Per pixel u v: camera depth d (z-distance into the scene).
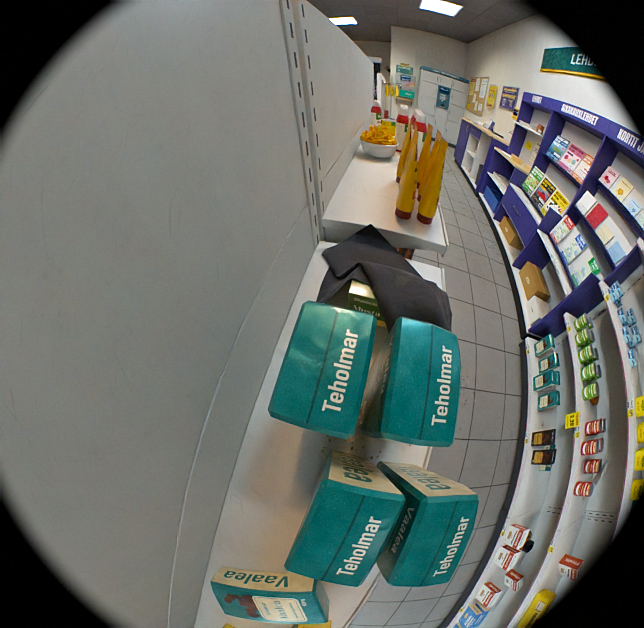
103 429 0.062
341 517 0.088
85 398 0.052
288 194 0.257
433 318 0.260
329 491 0.098
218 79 0.072
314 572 0.064
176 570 0.072
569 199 0.512
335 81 0.257
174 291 0.124
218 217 0.149
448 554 0.055
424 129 0.445
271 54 0.093
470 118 1.986
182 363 0.143
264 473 0.243
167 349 0.125
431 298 0.264
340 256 0.406
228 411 0.226
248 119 0.128
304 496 0.223
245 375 0.258
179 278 0.126
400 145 0.606
